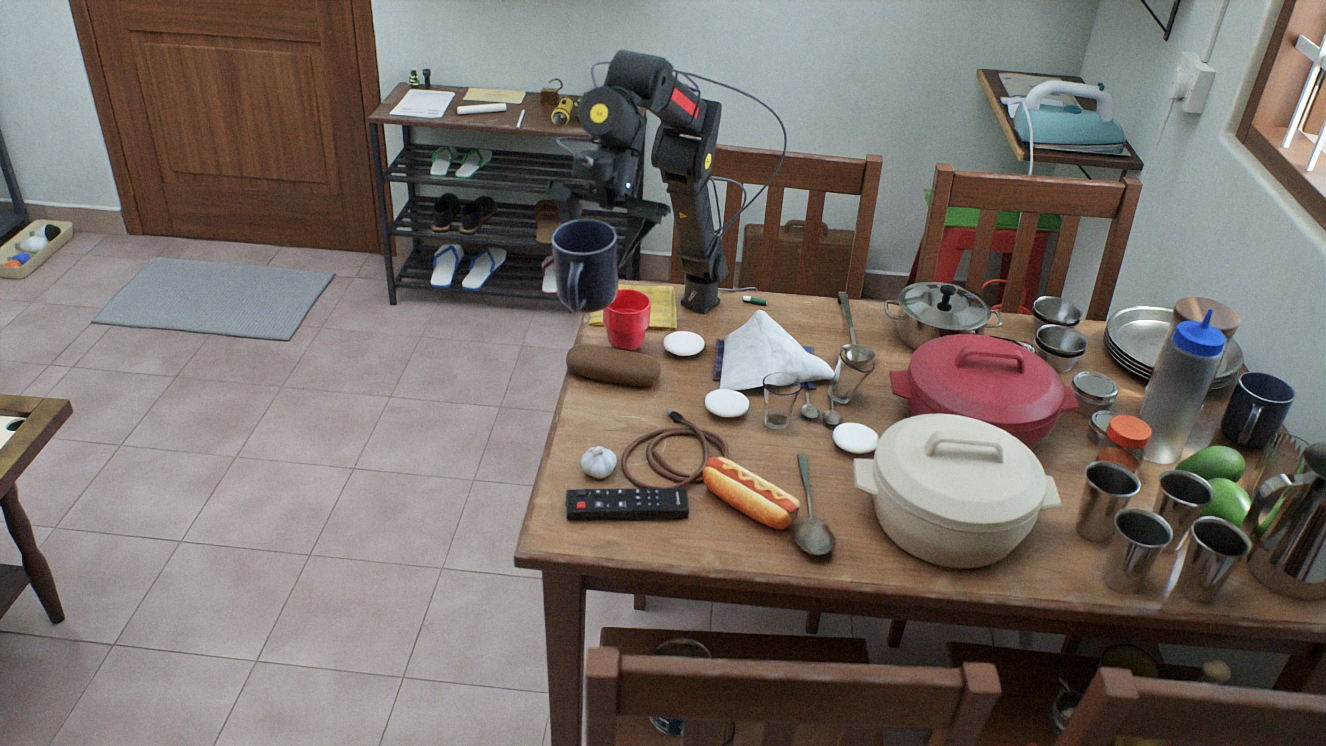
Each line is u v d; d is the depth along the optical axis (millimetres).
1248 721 1045
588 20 3021
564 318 3262
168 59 3199
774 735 1110
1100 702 1040
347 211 3447
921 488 1356
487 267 3332
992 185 2082
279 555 2372
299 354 3030
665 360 1770
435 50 3109
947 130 3117
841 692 1044
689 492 1498
